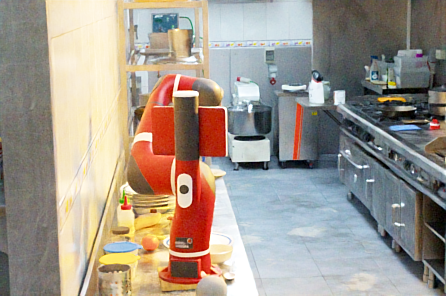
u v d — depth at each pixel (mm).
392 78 9482
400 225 6018
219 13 10033
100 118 3693
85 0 3178
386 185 6363
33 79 2154
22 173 2190
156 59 5191
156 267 3180
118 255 3054
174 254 2966
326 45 10160
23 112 2166
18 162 2185
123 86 5037
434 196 5227
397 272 5968
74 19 2780
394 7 10134
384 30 10170
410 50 9695
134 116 6499
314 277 5890
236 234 3593
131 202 3931
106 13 4262
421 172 5570
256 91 9494
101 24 3916
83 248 2852
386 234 6851
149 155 3068
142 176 3025
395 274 5928
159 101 3226
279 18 10080
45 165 2190
